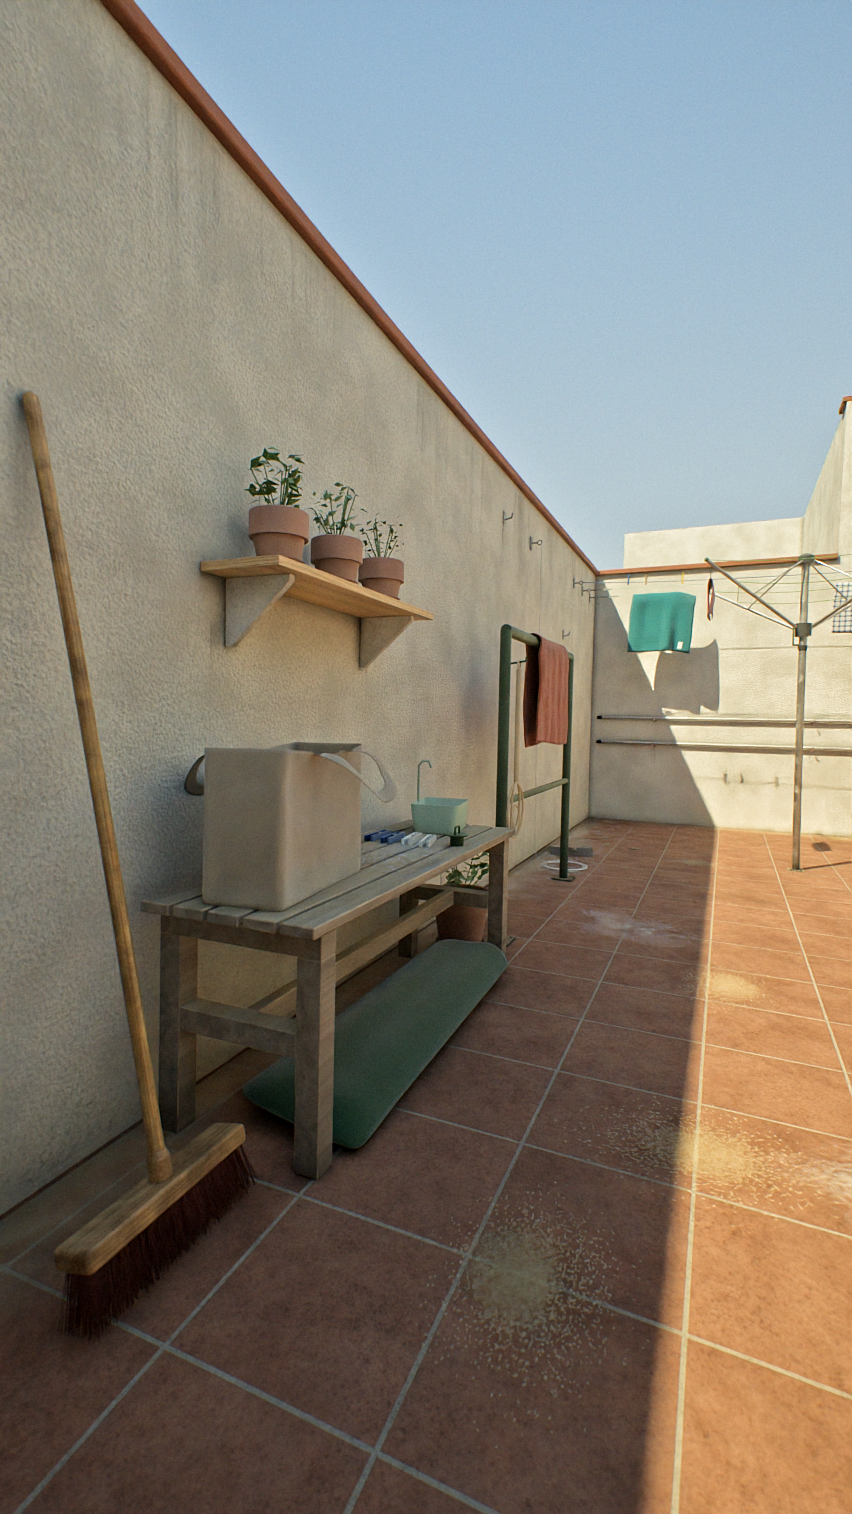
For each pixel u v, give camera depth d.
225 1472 0.753
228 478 1.542
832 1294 1.001
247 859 1.240
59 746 1.176
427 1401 0.831
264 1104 1.349
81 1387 0.843
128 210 1.276
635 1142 1.335
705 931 2.689
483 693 3.204
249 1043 1.253
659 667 5.546
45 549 1.141
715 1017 1.907
